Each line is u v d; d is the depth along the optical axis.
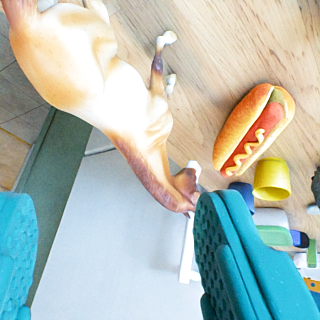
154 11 0.253
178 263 0.649
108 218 0.852
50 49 0.154
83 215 0.927
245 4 0.234
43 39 0.152
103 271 0.766
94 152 1.080
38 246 1.145
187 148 0.444
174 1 0.242
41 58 0.157
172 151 0.460
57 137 1.500
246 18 0.244
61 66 0.157
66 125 1.505
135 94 0.195
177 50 0.286
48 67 0.159
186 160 0.477
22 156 2.897
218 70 0.299
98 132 1.113
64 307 0.787
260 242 0.073
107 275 0.752
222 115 0.360
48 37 0.152
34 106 2.074
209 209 0.087
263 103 0.276
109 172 0.954
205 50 0.280
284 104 0.280
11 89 1.944
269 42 0.260
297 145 0.387
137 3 0.249
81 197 0.979
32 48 0.155
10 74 1.808
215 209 0.082
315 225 0.630
